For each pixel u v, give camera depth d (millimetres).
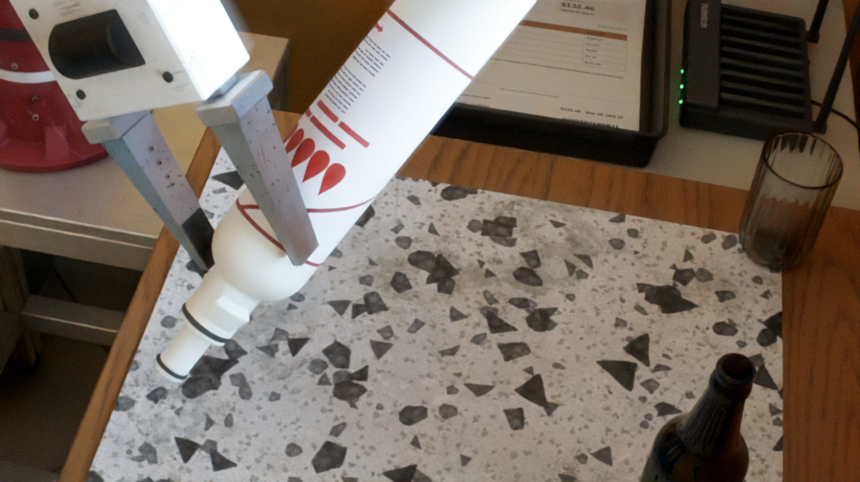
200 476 889
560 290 1028
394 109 705
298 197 702
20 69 1175
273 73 1342
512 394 956
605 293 1029
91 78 678
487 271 1037
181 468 892
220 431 916
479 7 694
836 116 1299
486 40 706
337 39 1637
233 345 969
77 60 650
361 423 929
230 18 1641
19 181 1213
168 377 756
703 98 1246
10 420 1801
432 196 1089
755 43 1314
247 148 665
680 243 1072
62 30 654
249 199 726
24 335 1792
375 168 717
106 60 639
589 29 1355
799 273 1062
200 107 657
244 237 721
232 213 732
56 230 1199
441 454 916
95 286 1980
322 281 1018
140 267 1214
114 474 884
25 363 1841
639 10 1385
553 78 1296
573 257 1053
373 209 1074
